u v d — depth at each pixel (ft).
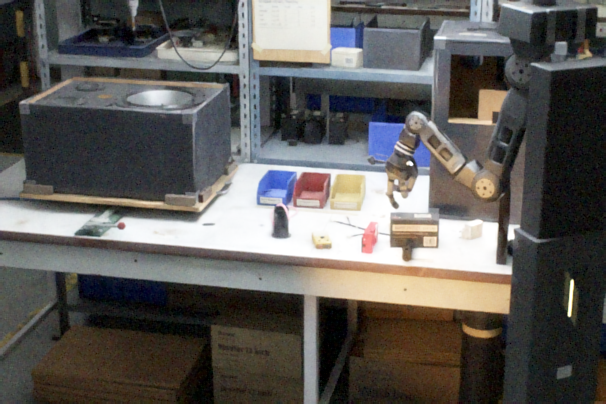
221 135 12.341
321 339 13.494
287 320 12.875
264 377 12.861
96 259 11.363
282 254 10.832
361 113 25.952
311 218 11.792
